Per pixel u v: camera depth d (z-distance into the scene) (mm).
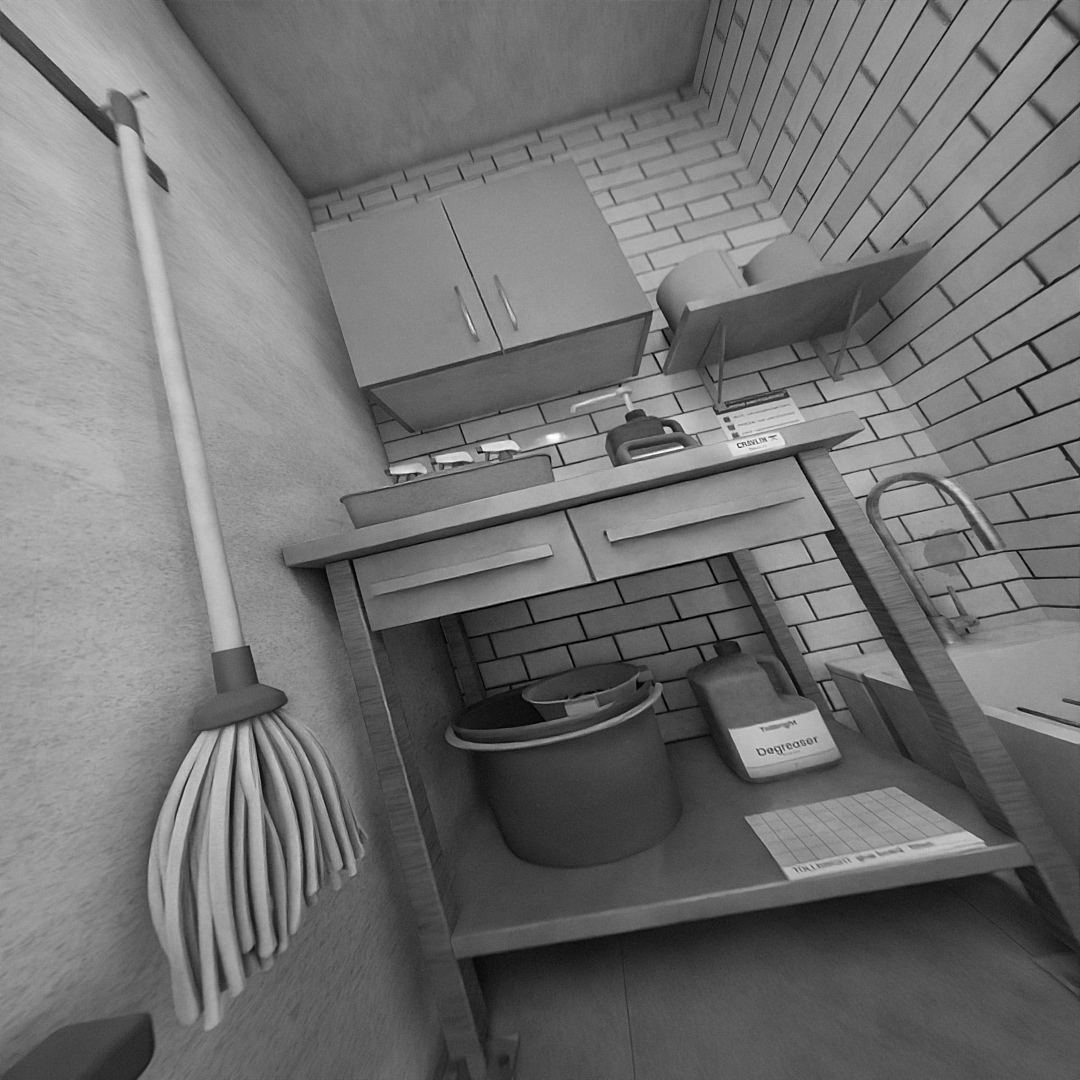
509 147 1282
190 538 429
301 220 1196
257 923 273
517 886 529
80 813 269
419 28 1003
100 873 267
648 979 517
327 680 544
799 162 1006
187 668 373
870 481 960
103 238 472
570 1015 494
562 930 457
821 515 515
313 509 670
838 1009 439
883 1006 433
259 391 653
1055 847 421
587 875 520
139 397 436
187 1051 274
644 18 1075
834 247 1005
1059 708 712
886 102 782
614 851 535
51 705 276
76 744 281
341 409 939
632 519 541
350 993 403
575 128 1267
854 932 518
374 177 1310
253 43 967
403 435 1122
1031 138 620
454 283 888
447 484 645
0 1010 212
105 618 326
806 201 1030
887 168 824
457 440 1100
